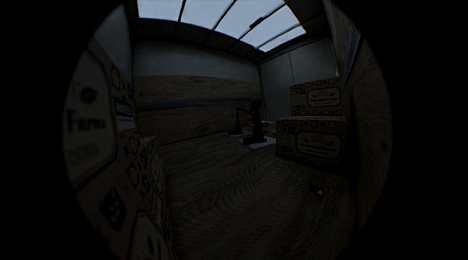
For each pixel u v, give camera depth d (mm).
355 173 280
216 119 2049
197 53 1659
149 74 1261
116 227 56
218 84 1995
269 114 2785
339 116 470
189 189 464
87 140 54
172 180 547
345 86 730
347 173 329
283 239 186
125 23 583
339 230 138
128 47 841
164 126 1500
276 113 2587
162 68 1362
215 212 323
